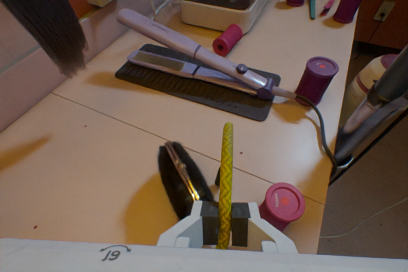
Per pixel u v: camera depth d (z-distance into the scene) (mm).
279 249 86
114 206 268
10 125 351
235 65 346
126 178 289
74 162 306
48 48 233
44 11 217
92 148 319
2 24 309
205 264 70
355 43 1763
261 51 442
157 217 259
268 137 319
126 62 431
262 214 227
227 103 357
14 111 349
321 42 453
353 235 1017
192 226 104
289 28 489
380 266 68
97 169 299
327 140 313
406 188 1137
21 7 202
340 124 414
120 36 494
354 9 469
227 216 117
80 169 300
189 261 72
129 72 410
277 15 524
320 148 306
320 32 475
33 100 370
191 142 319
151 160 304
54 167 303
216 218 110
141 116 352
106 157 309
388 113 251
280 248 87
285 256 74
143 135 330
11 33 322
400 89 230
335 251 982
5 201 277
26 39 342
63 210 267
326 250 985
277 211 195
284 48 445
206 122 340
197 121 342
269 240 94
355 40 1750
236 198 268
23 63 338
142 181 286
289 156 300
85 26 409
